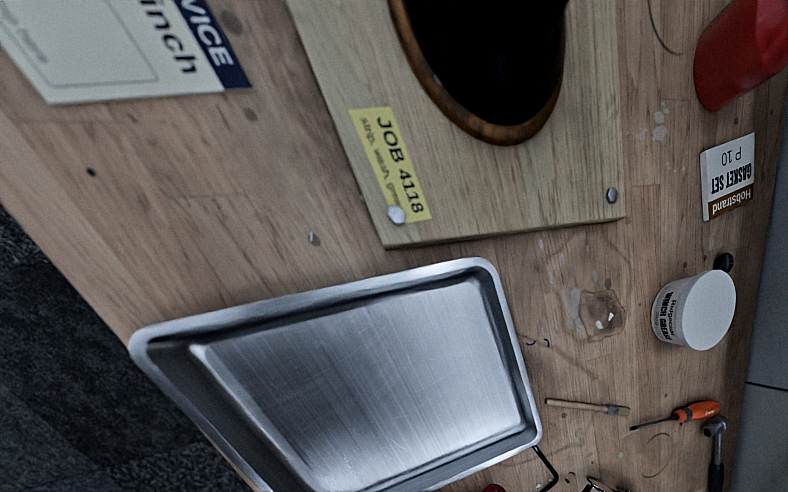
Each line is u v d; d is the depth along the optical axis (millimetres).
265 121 203
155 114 183
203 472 937
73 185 180
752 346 537
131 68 173
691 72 312
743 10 261
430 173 237
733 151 358
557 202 286
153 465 880
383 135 218
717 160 353
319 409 277
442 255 276
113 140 180
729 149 354
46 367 730
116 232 193
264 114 201
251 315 211
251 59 191
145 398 823
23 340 701
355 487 317
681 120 326
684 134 334
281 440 273
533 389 369
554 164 273
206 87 186
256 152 206
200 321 201
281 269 233
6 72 159
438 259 275
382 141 218
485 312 309
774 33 257
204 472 938
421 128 225
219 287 222
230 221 212
